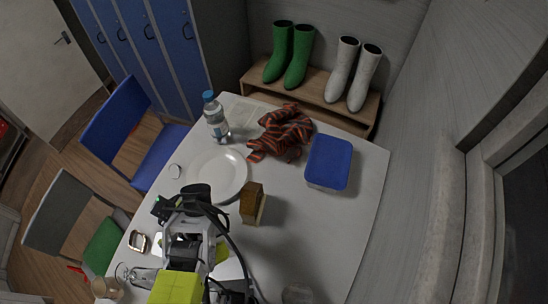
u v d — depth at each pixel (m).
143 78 1.282
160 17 0.734
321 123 0.762
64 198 0.637
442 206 0.253
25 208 1.427
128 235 0.617
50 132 1.442
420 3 0.553
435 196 0.271
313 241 0.611
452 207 0.253
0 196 1.493
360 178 0.681
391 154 0.710
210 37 0.883
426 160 0.400
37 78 0.981
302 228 0.625
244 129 0.753
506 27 0.120
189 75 1.103
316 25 0.943
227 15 0.882
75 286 1.182
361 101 1.021
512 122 0.163
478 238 0.200
